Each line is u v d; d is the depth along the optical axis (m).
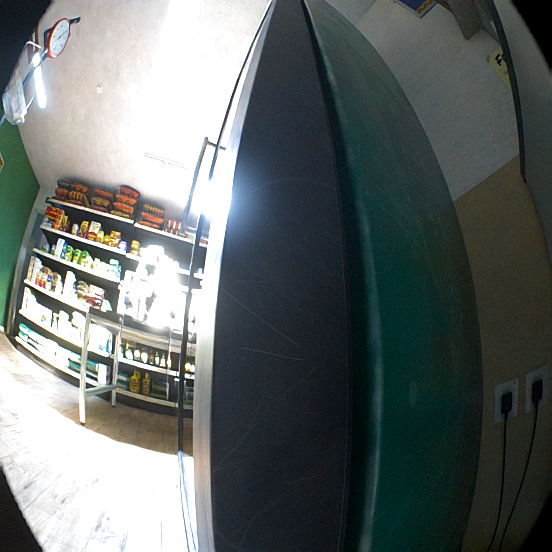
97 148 1.721
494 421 0.255
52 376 1.197
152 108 1.581
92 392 1.073
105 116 1.417
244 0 0.910
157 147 2.023
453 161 0.476
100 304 1.927
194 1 0.829
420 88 0.583
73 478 0.330
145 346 2.268
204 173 2.458
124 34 0.801
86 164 1.845
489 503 0.166
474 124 0.373
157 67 1.230
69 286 1.661
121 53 0.940
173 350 2.179
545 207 0.114
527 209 0.220
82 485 0.344
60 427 0.564
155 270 1.456
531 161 0.127
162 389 2.242
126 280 2.056
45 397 0.685
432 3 0.376
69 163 1.670
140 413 1.857
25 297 1.070
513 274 0.277
